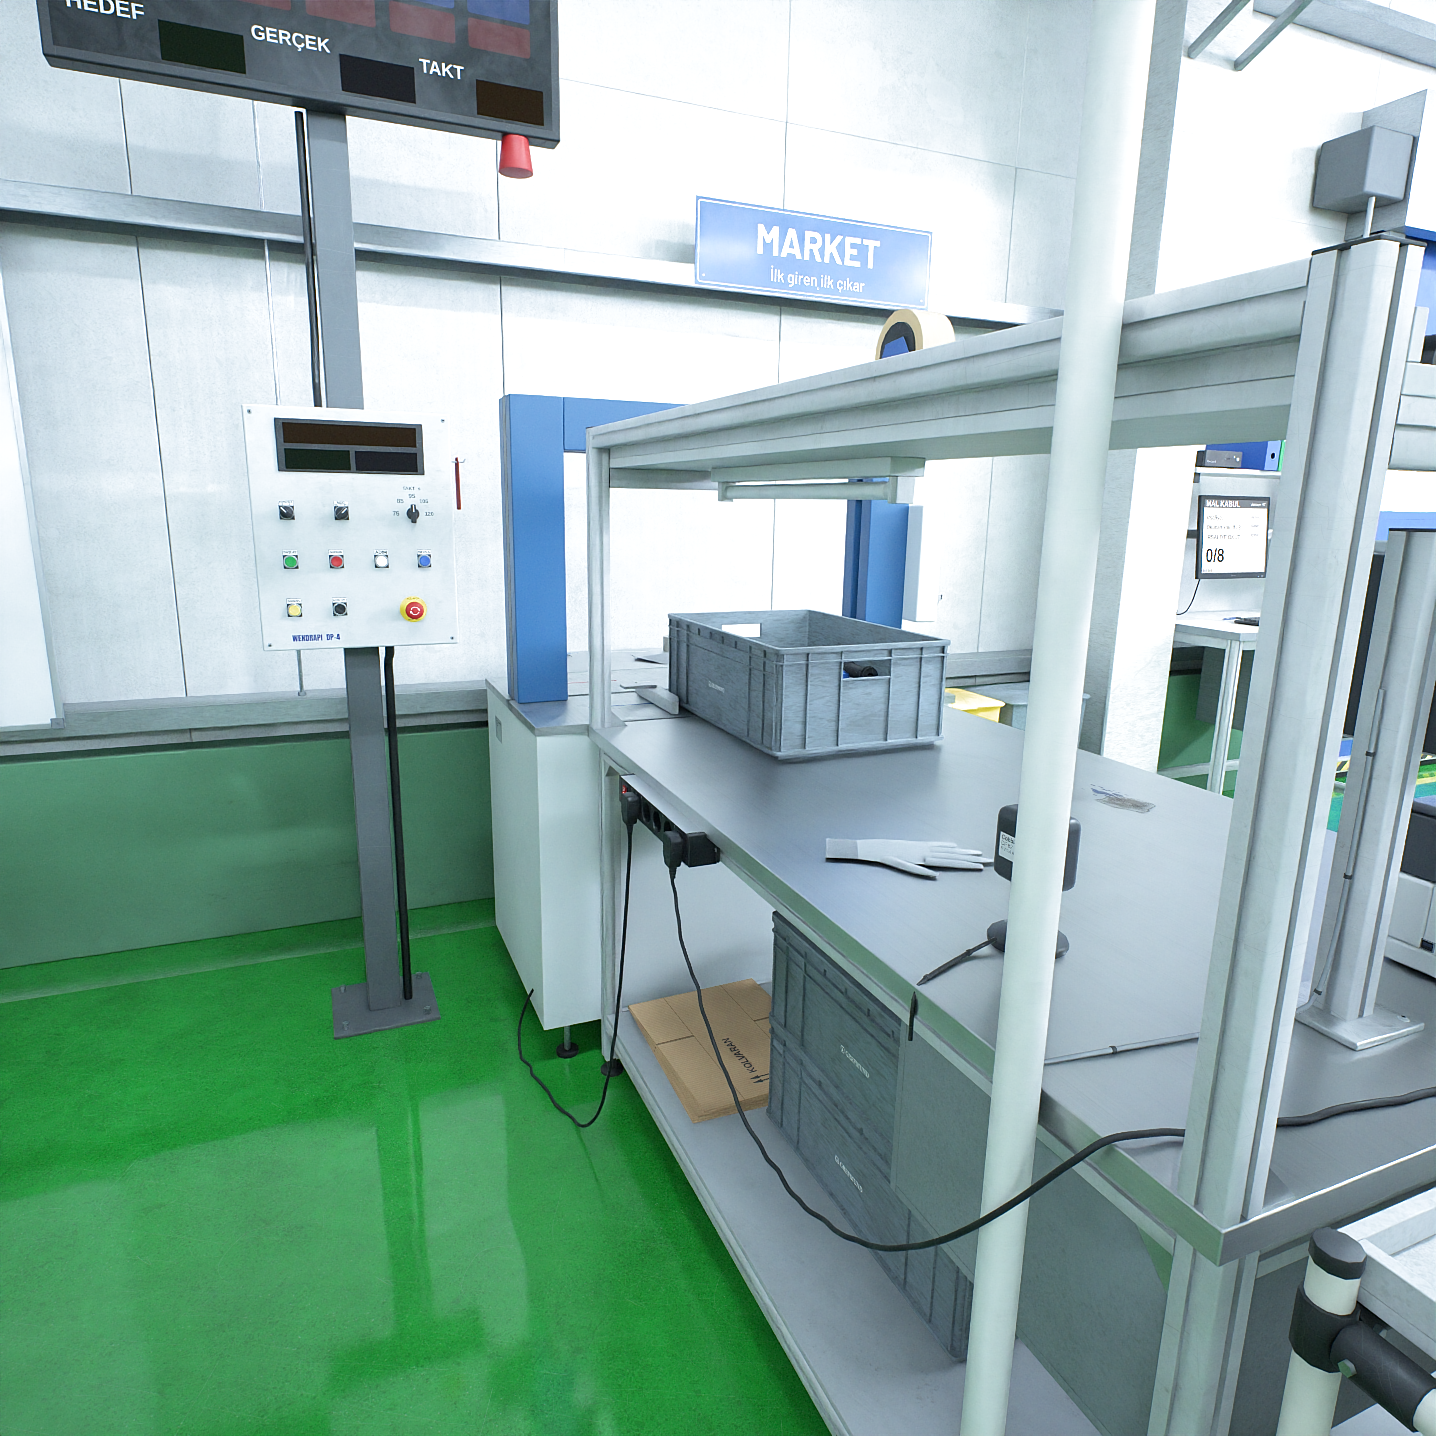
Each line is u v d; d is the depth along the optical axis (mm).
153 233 2553
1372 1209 744
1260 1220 660
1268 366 614
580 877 2172
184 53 1853
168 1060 2261
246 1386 1437
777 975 1752
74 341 2539
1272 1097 638
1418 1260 623
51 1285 1614
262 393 2737
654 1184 1877
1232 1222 650
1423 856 998
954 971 1001
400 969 2716
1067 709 704
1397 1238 626
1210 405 655
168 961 2740
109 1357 1481
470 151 2819
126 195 2390
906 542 2618
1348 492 541
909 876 1256
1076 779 1722
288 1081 2188
